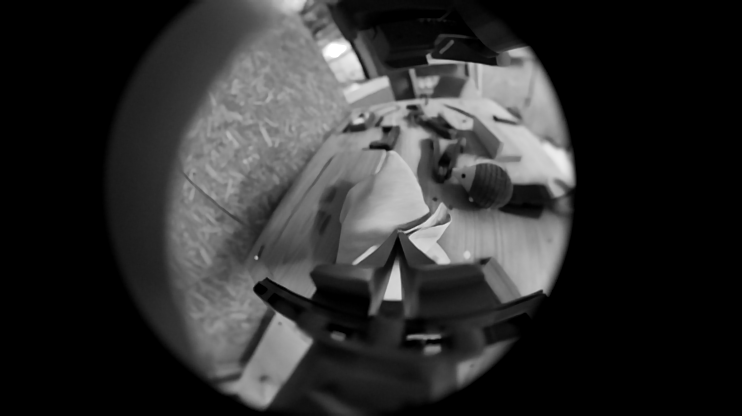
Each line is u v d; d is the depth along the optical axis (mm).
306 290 154
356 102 1041
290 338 179
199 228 190
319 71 468
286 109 380
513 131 124
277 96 340
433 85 939
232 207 273
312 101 469
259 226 341
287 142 406
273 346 159
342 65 5039
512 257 51
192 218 177
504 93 430
